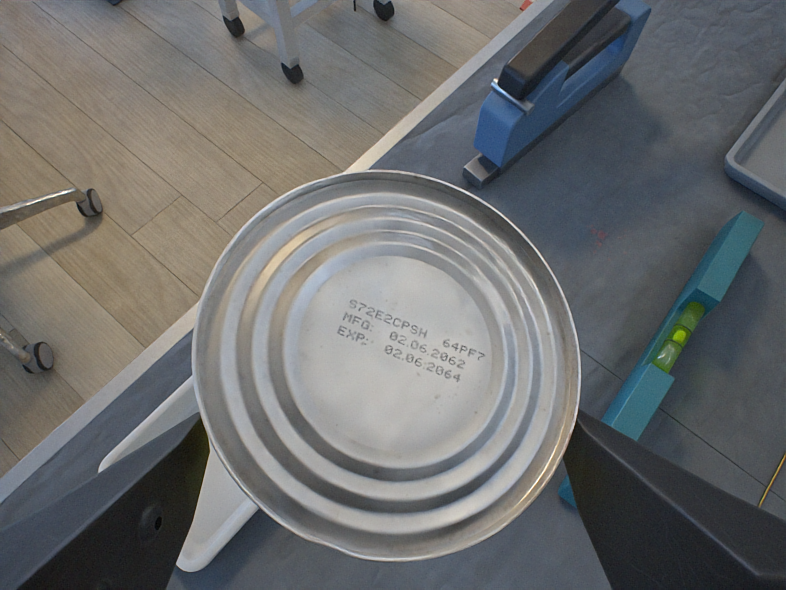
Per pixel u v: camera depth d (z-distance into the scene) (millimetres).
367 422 106
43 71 1645
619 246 401
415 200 122
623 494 98
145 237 1426
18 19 1730
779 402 357
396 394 109
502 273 122
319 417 104
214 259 1405
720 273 350
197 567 297
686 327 339
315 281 112
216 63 1673
